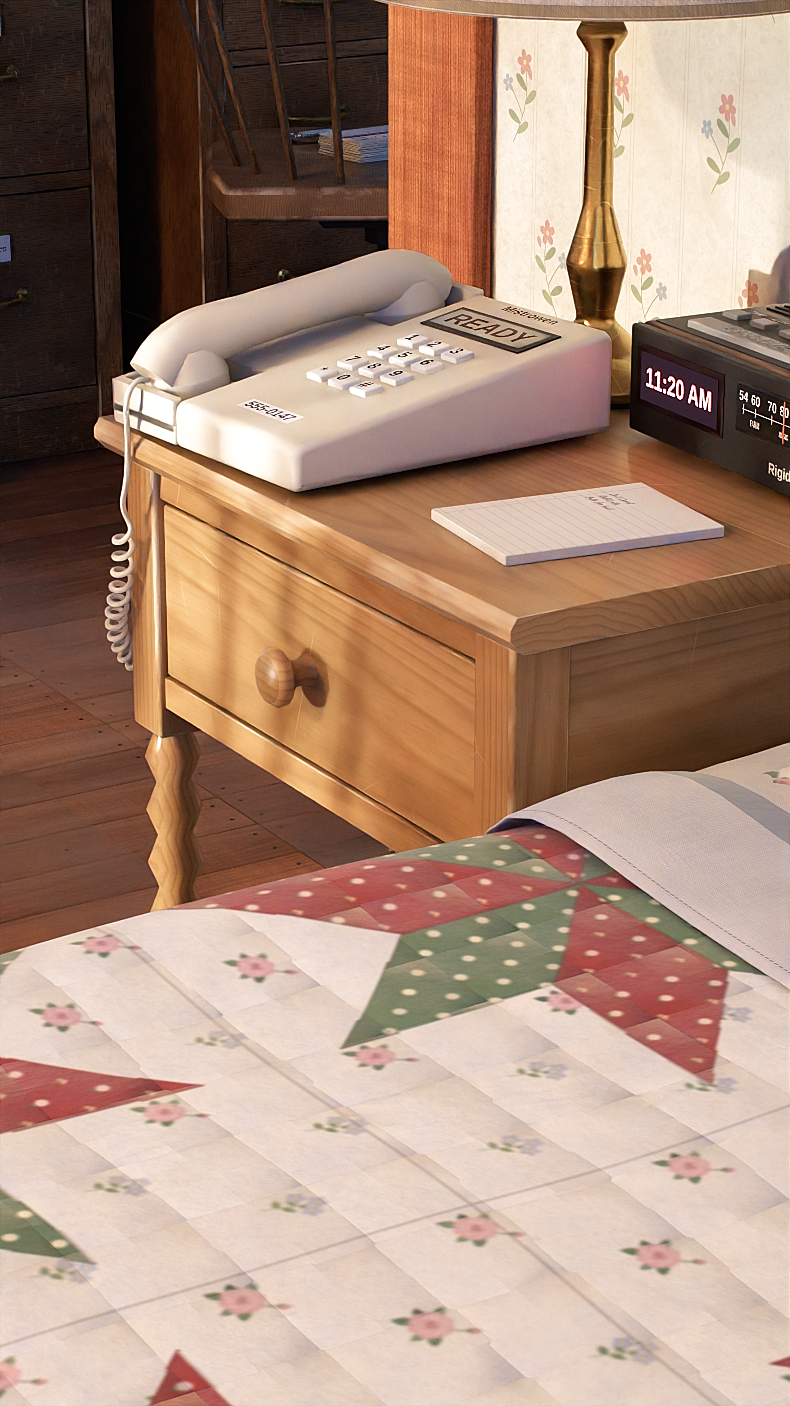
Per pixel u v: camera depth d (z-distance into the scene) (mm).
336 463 1632
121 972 1224
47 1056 1156
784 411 1603
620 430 1763
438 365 1695
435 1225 1040
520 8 1659
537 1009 1198
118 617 1813
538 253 2141
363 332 1785
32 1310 989
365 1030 1181
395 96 2225
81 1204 1054
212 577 1735
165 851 1861
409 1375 953
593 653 1503
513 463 1697
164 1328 978
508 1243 1029
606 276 1829
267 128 4156
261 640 1698
